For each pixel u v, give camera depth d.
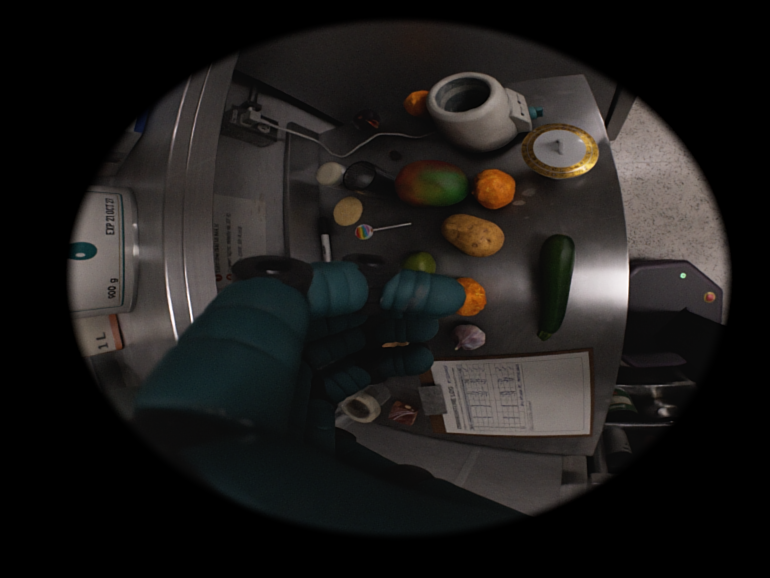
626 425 0.580
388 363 0.091
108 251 0.122
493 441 0.471
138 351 0.173
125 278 0.136
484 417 0.473
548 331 0.386
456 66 0.399
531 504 0.326
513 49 0.332
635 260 1.007
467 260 0.468
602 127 0.334
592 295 0.380
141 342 0.162
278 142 0.517
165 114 0.119
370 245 0.553
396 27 0.289
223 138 0.405
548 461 0.442
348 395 0.087
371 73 0.420
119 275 0.131
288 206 0.529
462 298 0.058
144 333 0.152
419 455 0.521
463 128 0.344
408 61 0.385
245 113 0.381
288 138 0.517
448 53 0.359
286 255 0.541
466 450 0.527
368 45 0.333
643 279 0.810
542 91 0.365
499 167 0.424
